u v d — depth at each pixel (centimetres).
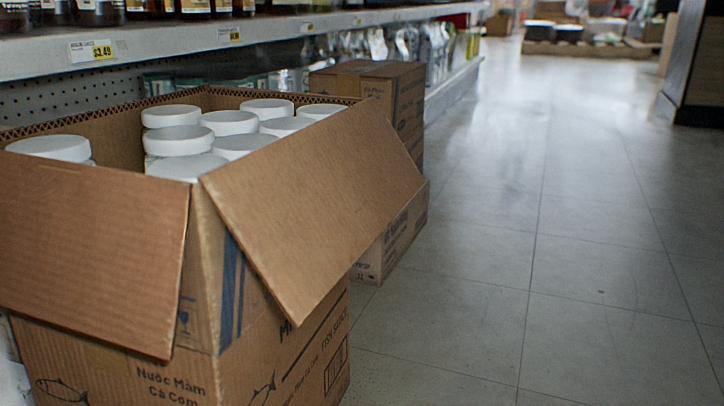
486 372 84.2
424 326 95.7
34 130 50.4
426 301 103.6
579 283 110.6
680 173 180.6
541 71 423.3
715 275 114.4
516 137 224.6
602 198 157.5
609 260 120.4
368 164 55.4
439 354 88.3
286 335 55.3
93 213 38.6
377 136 60.0
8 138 48.1
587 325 96.5
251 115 58.6
